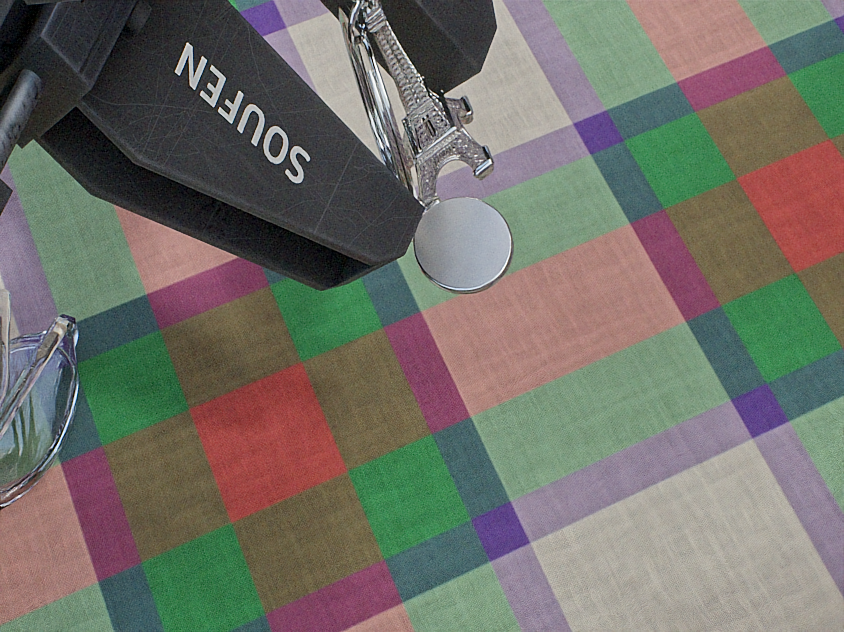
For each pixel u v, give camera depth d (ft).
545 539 2.052
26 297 2.236
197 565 2.029
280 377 2.173
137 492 2.082
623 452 2.118
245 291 2.245
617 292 2.249
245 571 2.026
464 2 1.377
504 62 2.467
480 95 2.432
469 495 2.084
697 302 2.242
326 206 1.289
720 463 2.111
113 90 1.216
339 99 2.426
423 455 2.113
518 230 2.303
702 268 2.272
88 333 2.206
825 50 2.485
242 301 2.236
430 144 1.386
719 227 2.309
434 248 1.379
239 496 2.080
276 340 2.203
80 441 2.120
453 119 1.389
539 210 2.322
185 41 1.248
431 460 2.110
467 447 2.120
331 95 2.430
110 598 2.005
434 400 2.157
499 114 2.413
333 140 1.299
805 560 2.041
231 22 1.269
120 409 2.145
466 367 2.184
